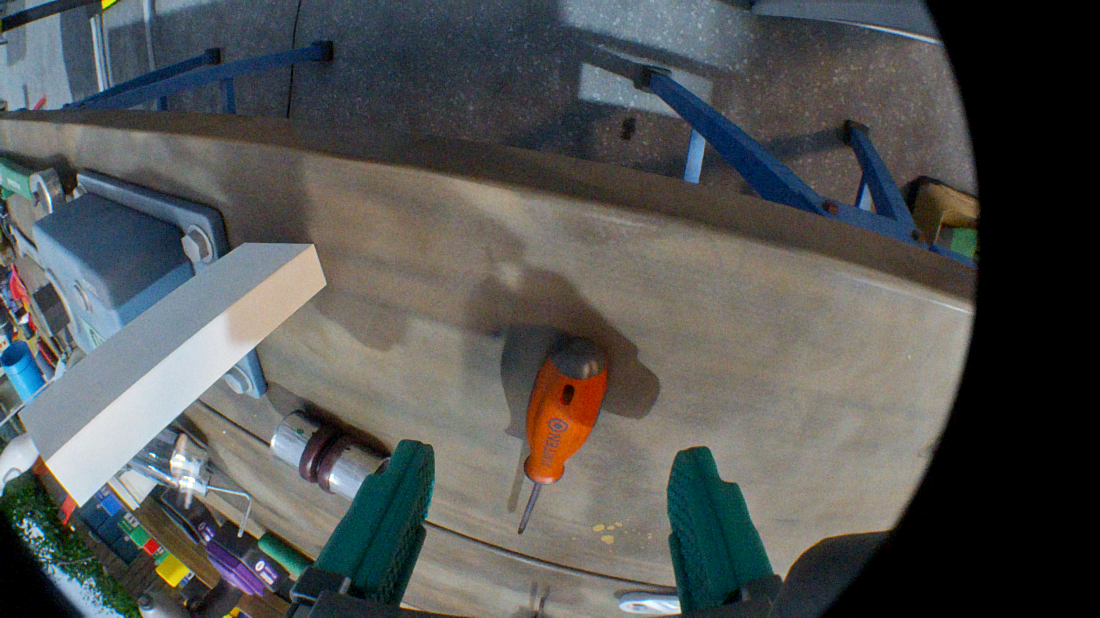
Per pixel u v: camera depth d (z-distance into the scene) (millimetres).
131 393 124
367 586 89
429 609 401
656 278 148
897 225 264
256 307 178
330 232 201
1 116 463
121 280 198
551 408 157
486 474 232
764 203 153
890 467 126
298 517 401
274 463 352
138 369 134
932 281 102
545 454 171
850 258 118
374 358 225
